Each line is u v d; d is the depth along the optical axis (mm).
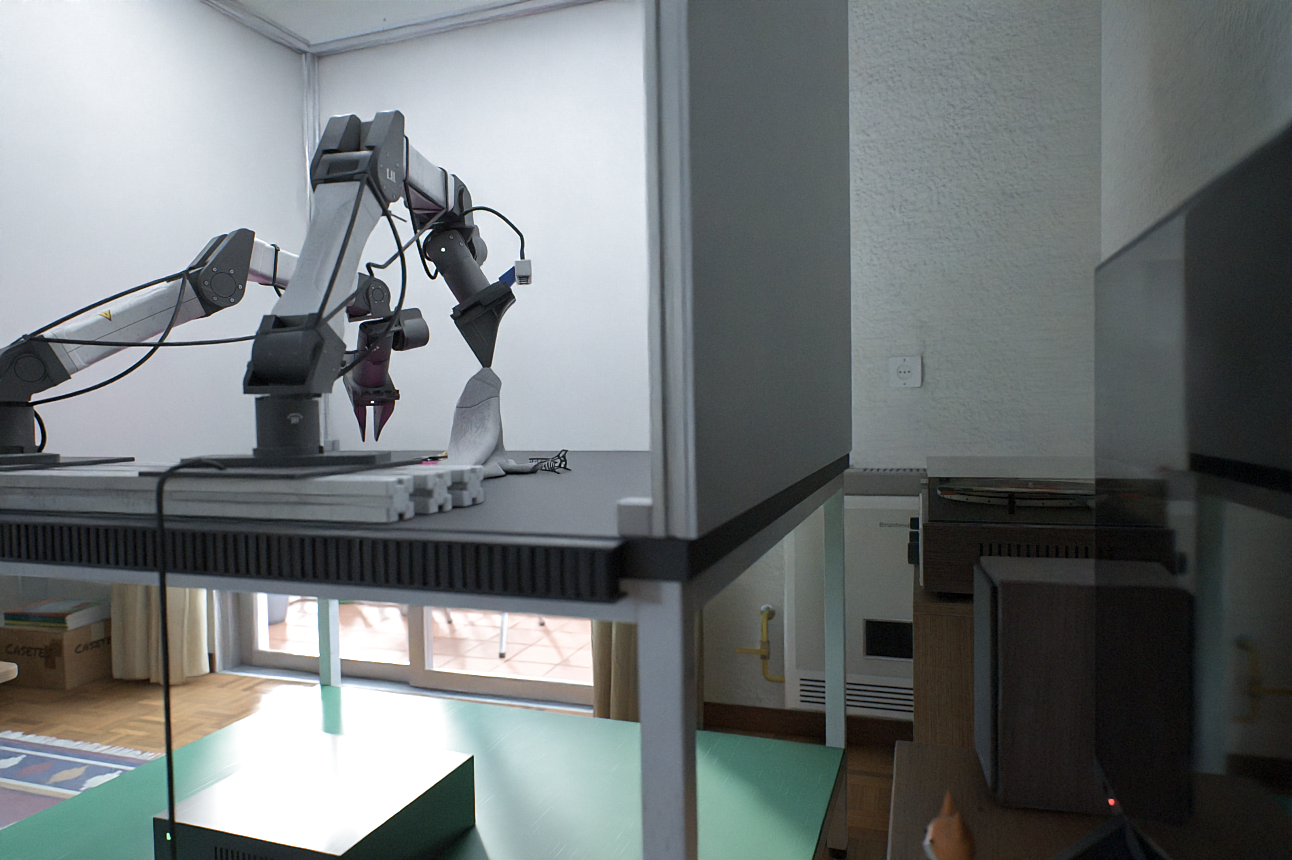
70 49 1537
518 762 1632
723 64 717
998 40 2087
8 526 853
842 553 1659
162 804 1485
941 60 2131
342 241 946
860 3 2188
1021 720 860
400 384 2059
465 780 1368
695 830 681
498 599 704
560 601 684
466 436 1268
